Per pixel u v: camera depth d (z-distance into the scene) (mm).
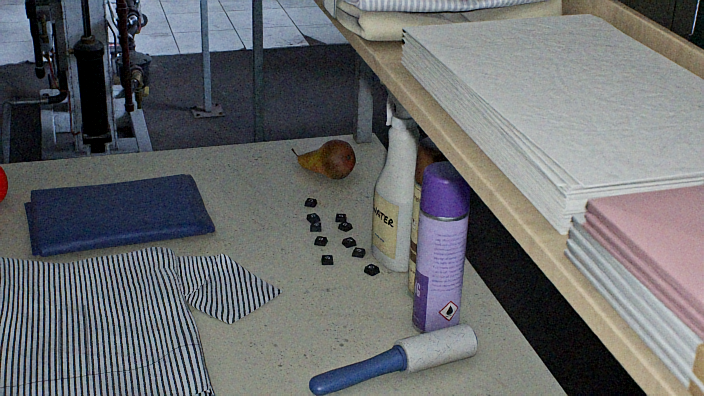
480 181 788
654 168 709
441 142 863
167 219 1619
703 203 644
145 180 1747
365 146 1955
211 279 1506
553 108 803
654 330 584
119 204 1658
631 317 609
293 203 1738
